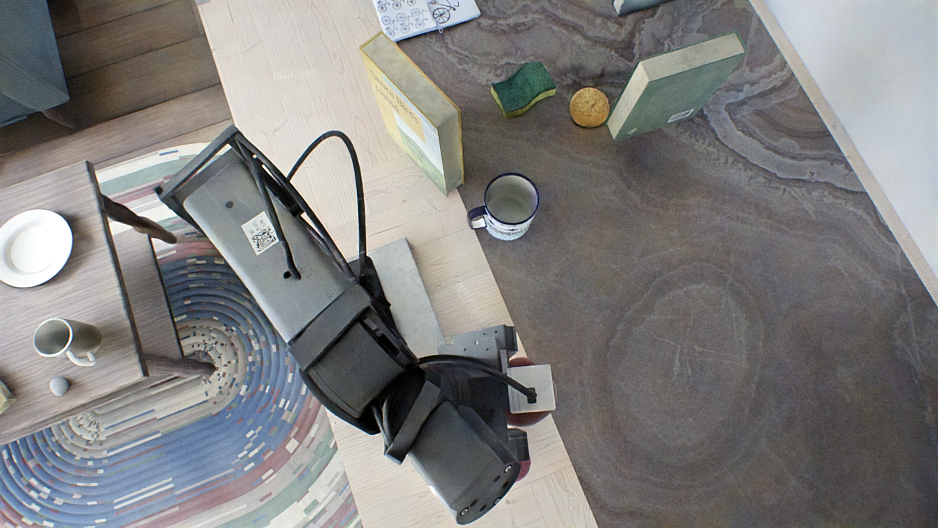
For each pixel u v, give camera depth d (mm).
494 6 989
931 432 807
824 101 946
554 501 782
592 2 993
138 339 1149
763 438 804
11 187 1214
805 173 910
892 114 838
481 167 910
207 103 1778
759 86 951
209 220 391
